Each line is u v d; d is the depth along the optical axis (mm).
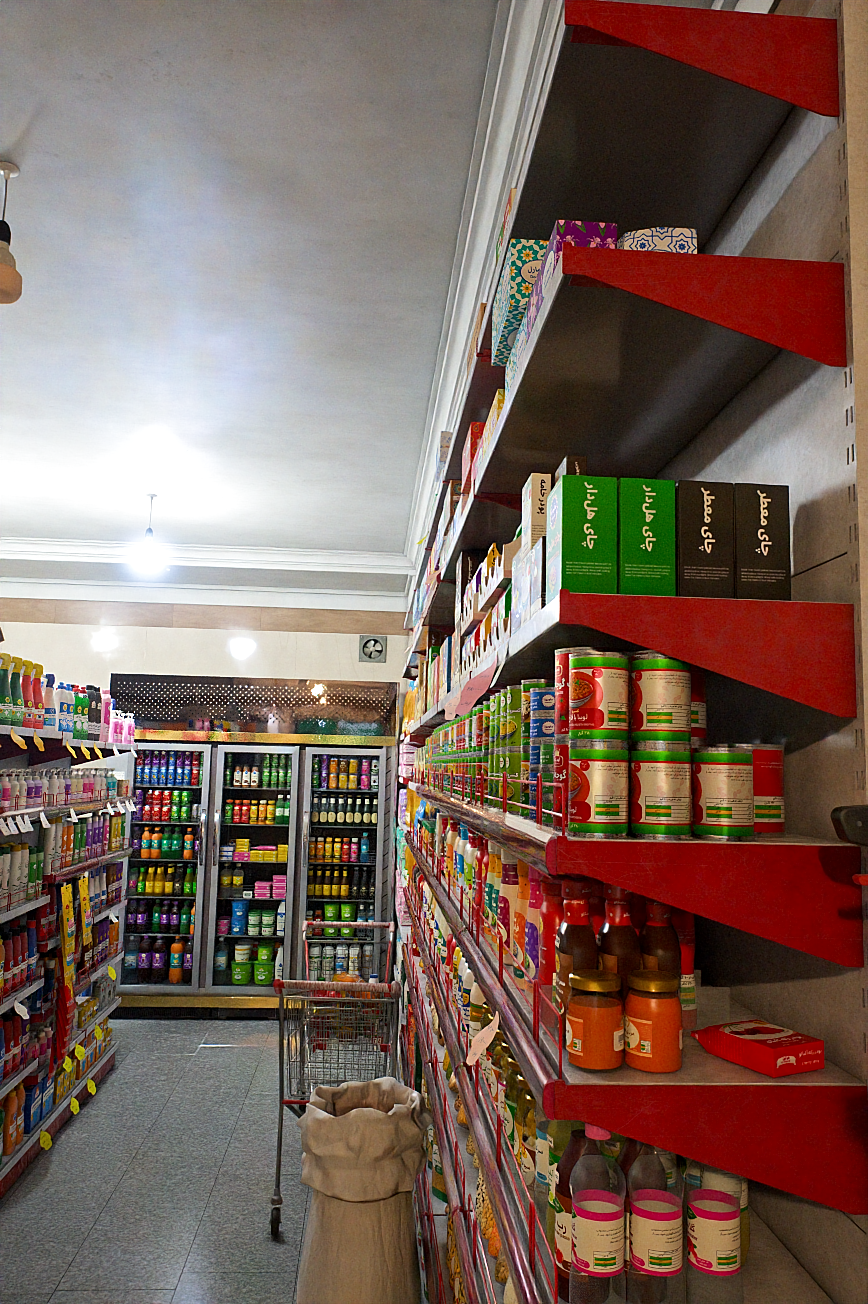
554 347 1393
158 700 6941
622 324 1316
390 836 6982
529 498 1476
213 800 6924
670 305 1182
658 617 1133
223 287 3184
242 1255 3540
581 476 1248
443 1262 2638
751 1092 1075
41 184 2637
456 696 2346
